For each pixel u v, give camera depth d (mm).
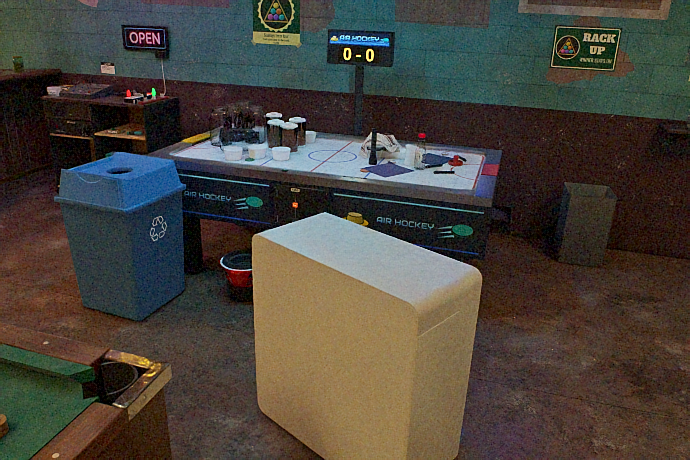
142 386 1411
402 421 1868
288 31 4572
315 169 3415
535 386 2757
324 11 4431
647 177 4156
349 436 2096
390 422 1912
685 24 3744
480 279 1943
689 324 3357
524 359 2971
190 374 2759
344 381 2031
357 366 1958
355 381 1987
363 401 1985
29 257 3930
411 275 1882
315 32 4511
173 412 2498
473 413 2558
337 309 1955
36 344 1566
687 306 3568
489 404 2621
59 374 1458
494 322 3317
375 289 1798
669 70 3869
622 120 4072
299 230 2225
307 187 3224
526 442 2392
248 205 3389
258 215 3393
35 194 5194
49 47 5307
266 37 4644
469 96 4334
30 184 5468
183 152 3700
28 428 1313
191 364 2836
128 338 3033
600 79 4020
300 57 4621
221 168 3355
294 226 2263
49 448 1203
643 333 3247
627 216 4297
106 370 1500
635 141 4095
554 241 4383
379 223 3176
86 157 5534
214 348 2975
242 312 3332
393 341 1801
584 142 4203
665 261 4224
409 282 1834
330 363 2061
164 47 4917
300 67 4651
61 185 3009
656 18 3783
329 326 2010
